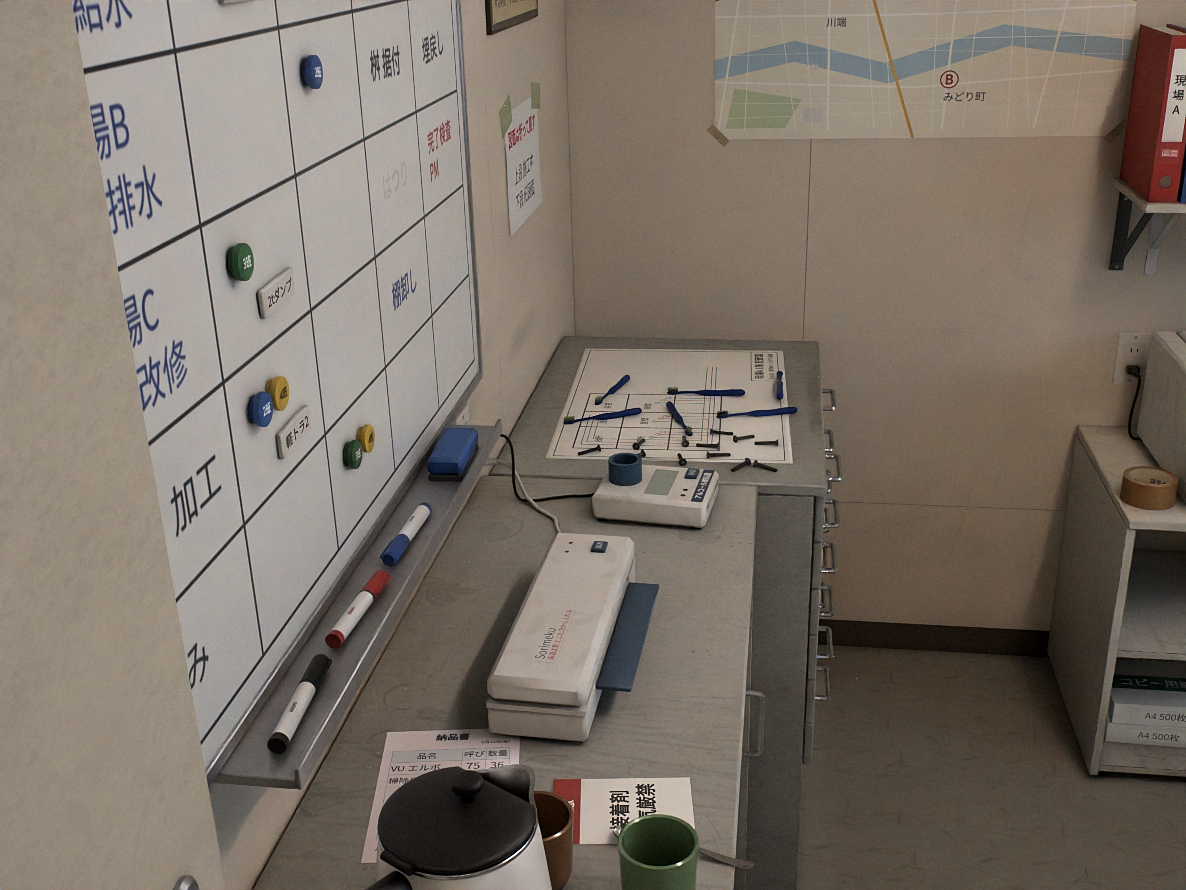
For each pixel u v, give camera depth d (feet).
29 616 1.700
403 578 4.520
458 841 2.960
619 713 4.666
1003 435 9.506
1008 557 9.880
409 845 2.960
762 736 6.795
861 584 10.161
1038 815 8.396
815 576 6.905
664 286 9.457
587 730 4.478
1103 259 8.902
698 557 5.783
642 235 9.332
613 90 8.961
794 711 7.180
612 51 8.860
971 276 9.086
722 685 4.817
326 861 3.970
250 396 3.655
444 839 2.967
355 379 4.558
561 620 4.795
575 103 9.036
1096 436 9.152
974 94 8.599
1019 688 9.765
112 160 2.863
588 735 4.545
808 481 6.680
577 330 9.694
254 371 3.677
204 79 3.301
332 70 4.226
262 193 3.692
